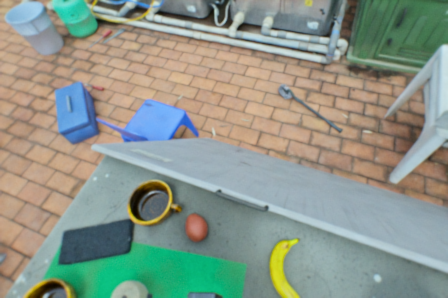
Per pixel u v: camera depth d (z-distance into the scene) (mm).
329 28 2440
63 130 1802
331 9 2225
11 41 2699
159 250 744
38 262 748
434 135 1282
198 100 2106
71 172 1808
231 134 1903
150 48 2503
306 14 2311
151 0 2737
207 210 803
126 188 859
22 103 2199
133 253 744
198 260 724
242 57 2356
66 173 1807
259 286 684
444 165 1675
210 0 2676
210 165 1018
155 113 1693
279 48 2310
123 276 713
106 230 765
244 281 692
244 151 1656
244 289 682
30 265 745
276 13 2405
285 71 2226
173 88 2196
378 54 2115
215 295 264
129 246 740
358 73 2164
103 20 2814
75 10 2429
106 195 849
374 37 2007
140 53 2471
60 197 1708
